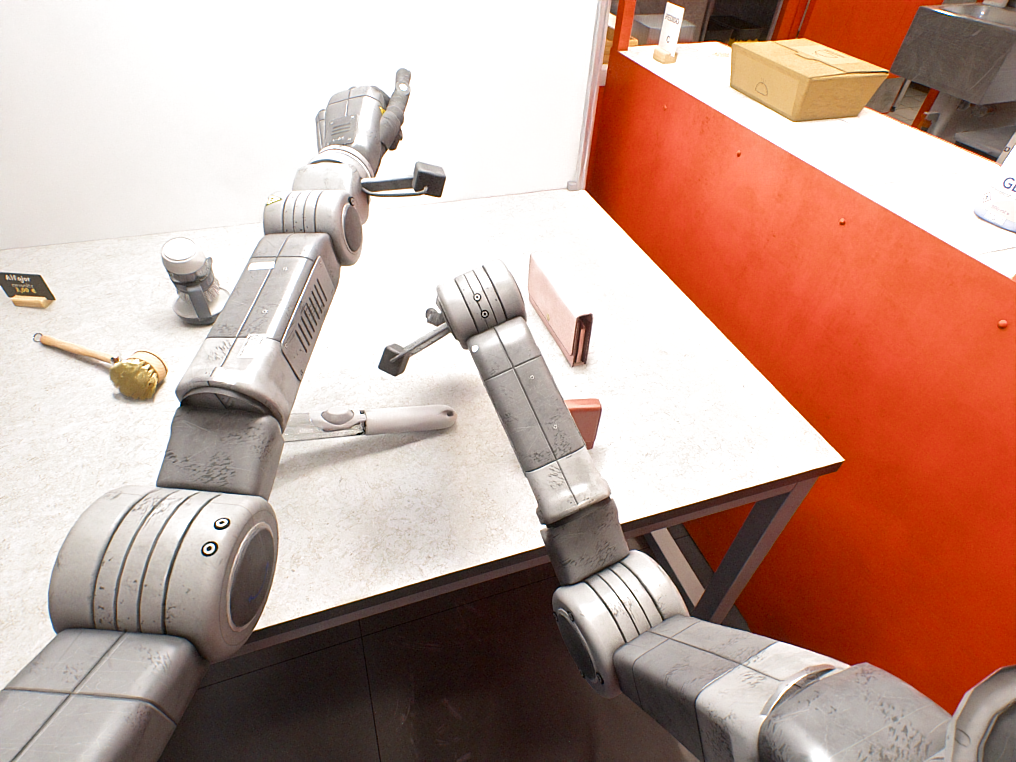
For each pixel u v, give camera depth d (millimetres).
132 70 946
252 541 330
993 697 197
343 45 1016
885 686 271
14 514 665
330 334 922
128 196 1066
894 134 1028
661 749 1150
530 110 1199
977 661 821
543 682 1231
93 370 841
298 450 747
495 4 1050
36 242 1069
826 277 929
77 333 899
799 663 307
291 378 410
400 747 1135
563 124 1243
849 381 926
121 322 923
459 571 636
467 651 1271
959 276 738
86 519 309
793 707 269
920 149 979
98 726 249
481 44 1086
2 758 234
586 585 469
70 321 920
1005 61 2035
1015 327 690
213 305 931
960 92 2176
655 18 1571
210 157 1066
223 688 1200
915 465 847
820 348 968
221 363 376
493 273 499
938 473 817
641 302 1022
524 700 1204
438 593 675
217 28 945
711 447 779
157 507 319
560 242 1165
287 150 1099
